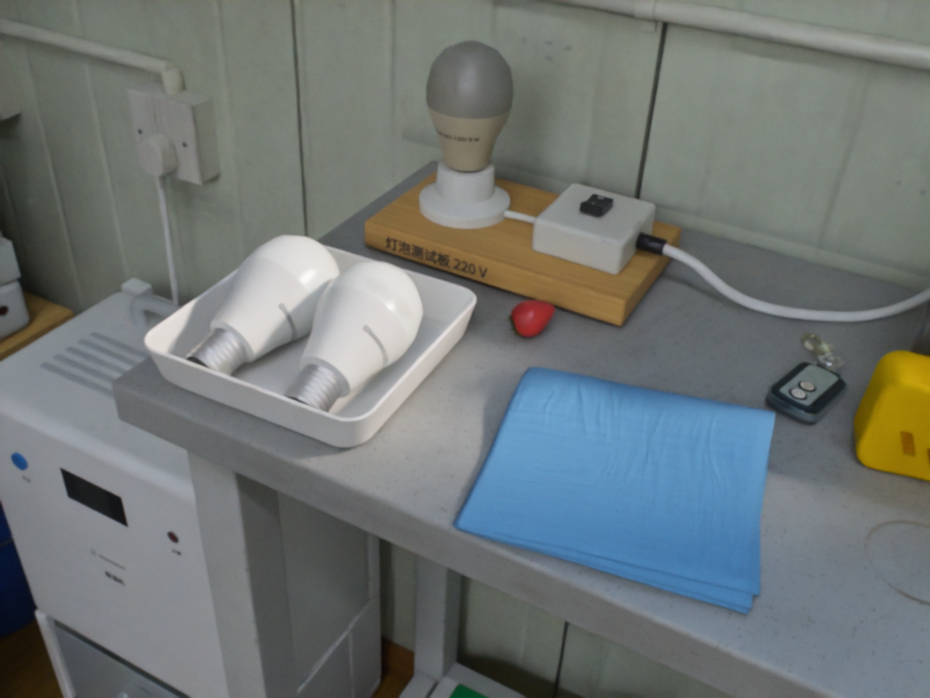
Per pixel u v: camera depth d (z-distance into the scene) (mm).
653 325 623
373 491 485
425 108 828
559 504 472
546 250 641
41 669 1306
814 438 535
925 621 431
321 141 905
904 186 666
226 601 678
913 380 481
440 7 772
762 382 576
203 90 946
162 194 981
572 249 630
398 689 1303
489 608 1143
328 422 491
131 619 1001
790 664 409
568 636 1097
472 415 539
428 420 533
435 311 609
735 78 685
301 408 494
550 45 742
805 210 709
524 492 480
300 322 557
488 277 644
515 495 478
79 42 978
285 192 961
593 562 444
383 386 553
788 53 659
